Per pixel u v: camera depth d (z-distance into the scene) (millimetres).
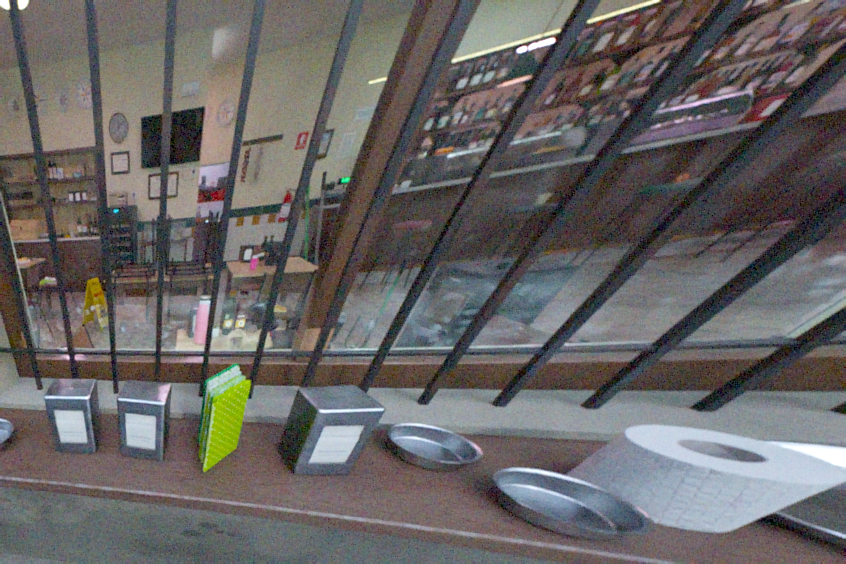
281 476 603
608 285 577
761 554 471
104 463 664
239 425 632
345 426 537
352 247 600
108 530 1218
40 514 1247
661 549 474
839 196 514
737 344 603
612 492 519
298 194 562
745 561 463
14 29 526
